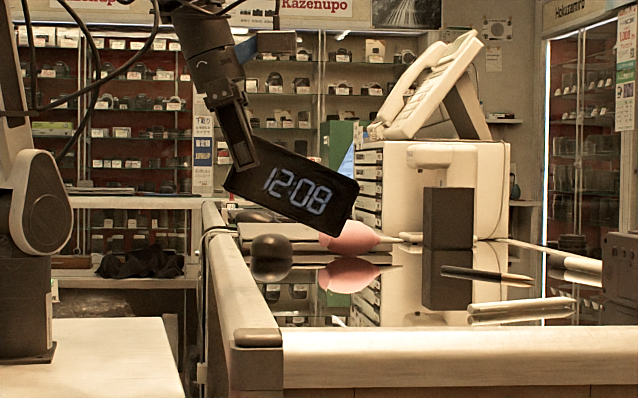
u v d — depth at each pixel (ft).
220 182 19.590
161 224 18.490
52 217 2.786
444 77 6.135
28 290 2.778
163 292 14.527
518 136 20.373
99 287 12.541
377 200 7.254
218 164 18.186
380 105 19.909
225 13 3.526
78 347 3.000
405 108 6.454
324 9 18.329
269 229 5.645
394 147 6.095
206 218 8.692
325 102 19.778
